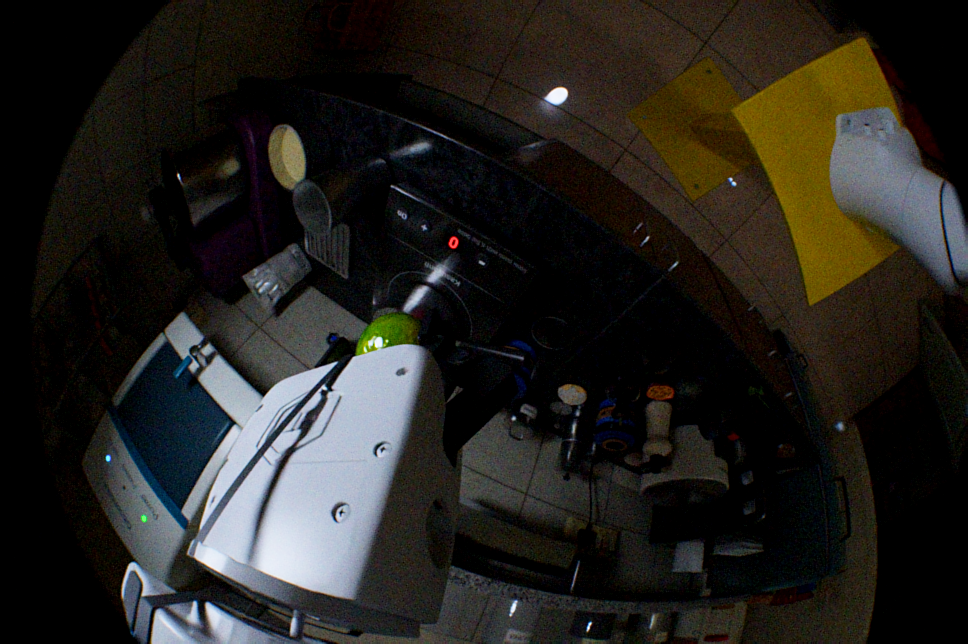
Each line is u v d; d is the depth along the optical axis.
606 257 0.413
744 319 0.715
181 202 0.330
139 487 0.137
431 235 0.420
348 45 0.639
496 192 0.399
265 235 0.542
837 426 1.190
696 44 0.465
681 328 0.445
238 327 0.565
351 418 0.076
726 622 0.398
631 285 0.430
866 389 0.881
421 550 0.053
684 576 0.683
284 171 0.417
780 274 0.906
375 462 0.061
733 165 0.727
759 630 0.689
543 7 0.551
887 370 0.686
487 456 0.714
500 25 0.646
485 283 0.452
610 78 0.706
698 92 0.600
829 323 0.873
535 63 0.745
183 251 0.349
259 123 0.333
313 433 0.072
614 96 0.753
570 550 0.446
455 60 0.796
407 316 0.183
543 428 0.838
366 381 0.093
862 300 0.666
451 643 0.385
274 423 0.080
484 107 0.933
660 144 0.810
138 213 0.334
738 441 0.563
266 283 0.570
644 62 0.610
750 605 0.969
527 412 0.688
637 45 0.569
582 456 0.668
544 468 0.761
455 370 0.136
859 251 0.172
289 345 0.625
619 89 0.726
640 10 0.449
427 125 0.355
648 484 0.563
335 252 0.587
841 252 0.196
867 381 0.850
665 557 0.714
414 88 0.862
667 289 0.409
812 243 0.221
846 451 0.992
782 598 0.396
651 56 0.581
